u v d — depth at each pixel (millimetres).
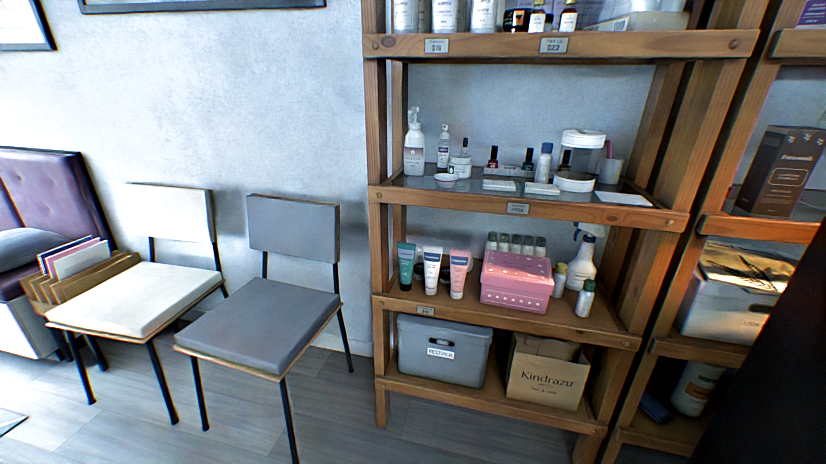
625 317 921
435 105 1121
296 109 1244
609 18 728
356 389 1477
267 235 1341
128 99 1405
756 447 697
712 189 721
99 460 1189
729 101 655
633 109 992
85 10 1265
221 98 1300
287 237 1313
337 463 1192
